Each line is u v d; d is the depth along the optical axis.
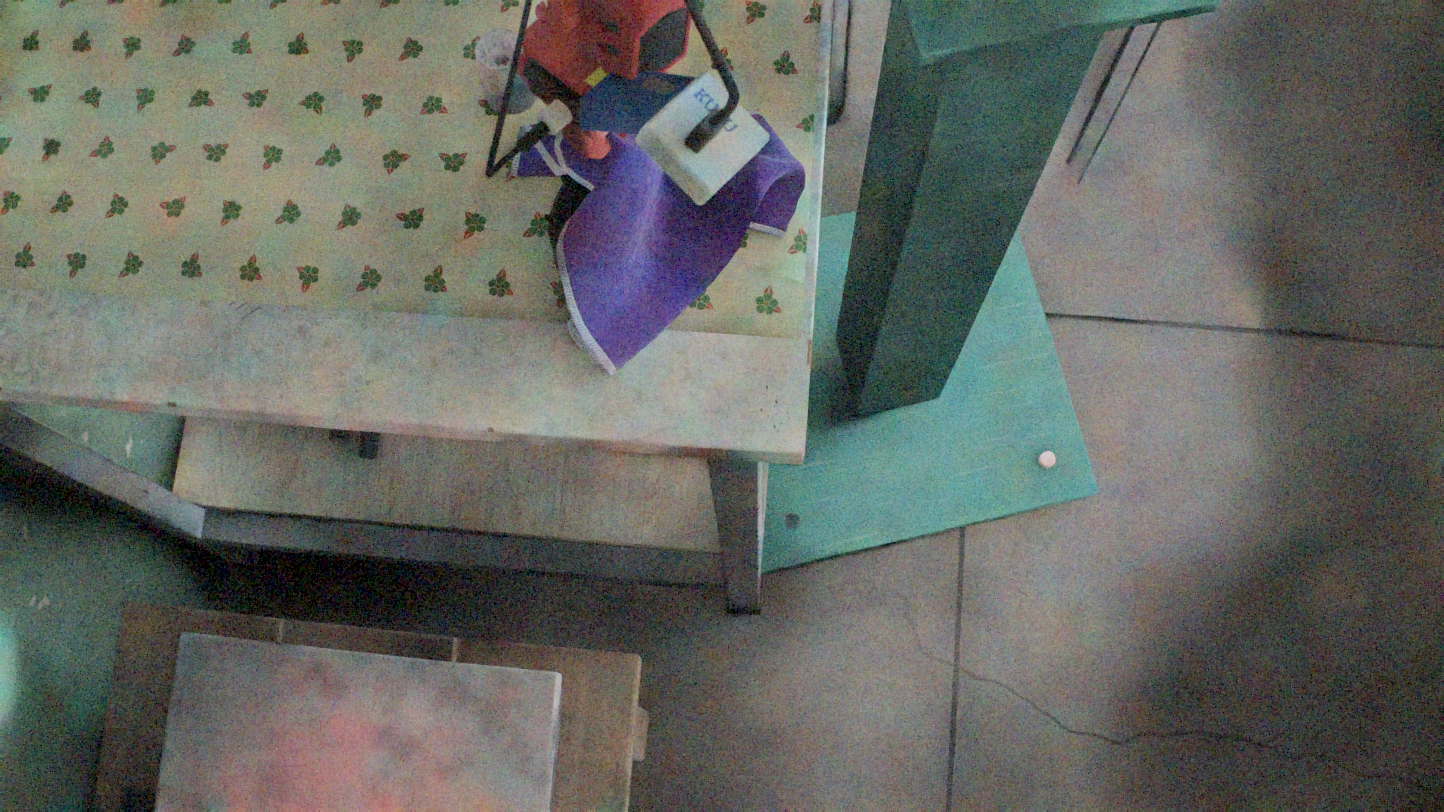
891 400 1.504
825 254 1.599
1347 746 1.434
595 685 1.043
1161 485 1.525
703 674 1.476
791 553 1.499
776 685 1.471
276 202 0.717
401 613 1.501
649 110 0.501
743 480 0.850
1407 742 1.432
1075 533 1.512
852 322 1.406
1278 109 1.661
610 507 1.328
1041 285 1.598
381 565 1.517
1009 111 0.861
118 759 1.031
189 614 1.064
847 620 1.490
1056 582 1.496
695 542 1.316
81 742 1.190
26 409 1.072
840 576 1.504
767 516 1.512
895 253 1.084
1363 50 1.685
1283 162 1.639
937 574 1.502
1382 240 1.607
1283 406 1.549
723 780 1.442
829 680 1.471
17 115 0.738
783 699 1.466
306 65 0.741
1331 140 1.647
